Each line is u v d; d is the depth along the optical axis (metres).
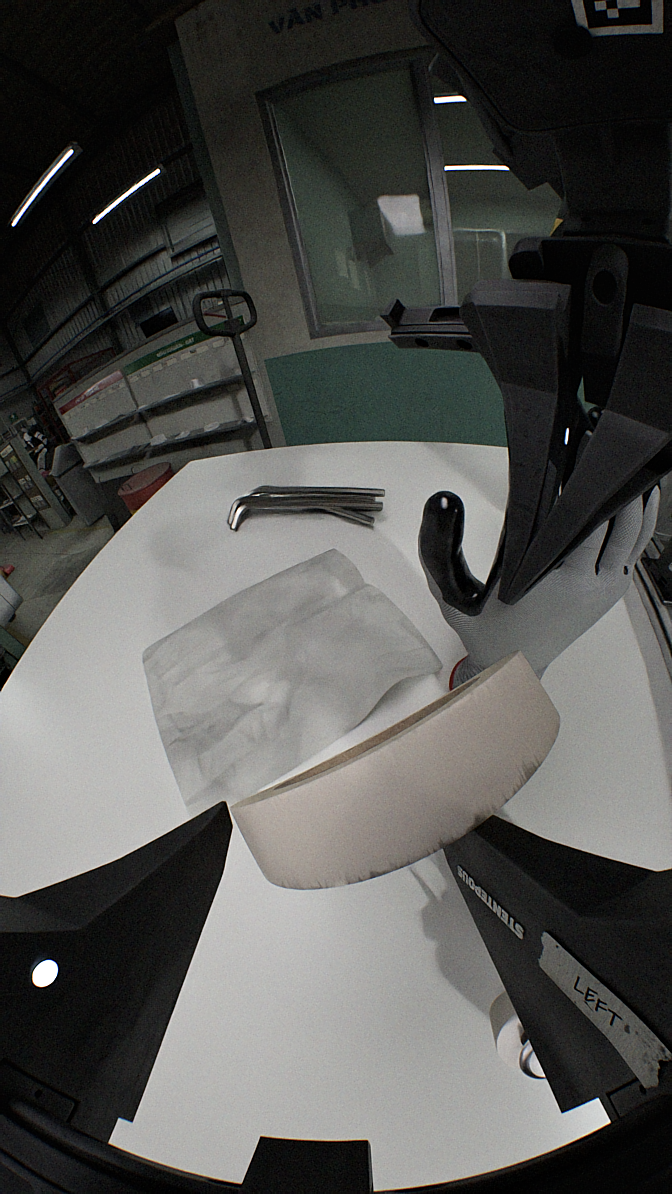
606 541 0.103
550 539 0.063
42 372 3.907
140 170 1.307
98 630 0.377
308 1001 0.103
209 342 1.113
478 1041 0.063
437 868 0.159
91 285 2.636
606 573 0.108
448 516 0.125
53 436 4.926
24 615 1.808
